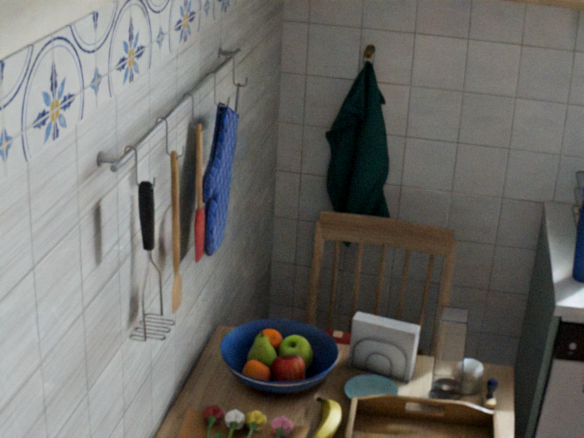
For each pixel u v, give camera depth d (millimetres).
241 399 1929
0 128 1060
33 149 1152
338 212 2533
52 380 1287
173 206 1577
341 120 2594
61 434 1337
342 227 2526
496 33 2448
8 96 1070
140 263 1620
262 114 2475
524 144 2522
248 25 2207
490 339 2737
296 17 2592
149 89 1565
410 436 1792
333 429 1783
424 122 2584
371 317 2014
